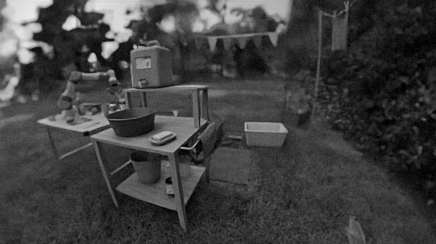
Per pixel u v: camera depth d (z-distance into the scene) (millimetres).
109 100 6140
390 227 524
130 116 939
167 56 943
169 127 900
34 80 11087
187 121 1019
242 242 665
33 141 1715
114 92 1128
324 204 836
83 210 781
